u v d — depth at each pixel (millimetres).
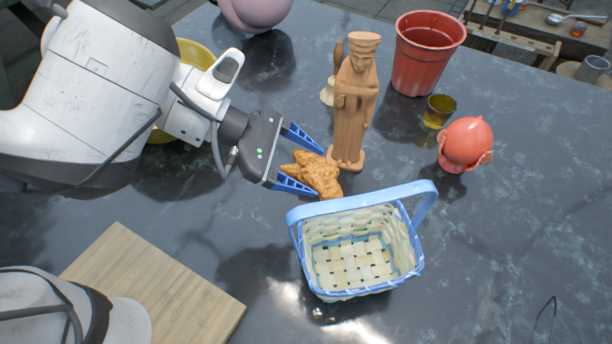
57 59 244
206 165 715
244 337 518
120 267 565
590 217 645
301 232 505
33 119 243
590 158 731
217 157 362
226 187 682
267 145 419
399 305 547
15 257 593
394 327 528
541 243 613
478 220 640
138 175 699
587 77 1435
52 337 328
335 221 560
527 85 875
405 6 2696
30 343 303
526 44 1545
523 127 785
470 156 625
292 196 670
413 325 529
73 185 257
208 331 507
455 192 677
